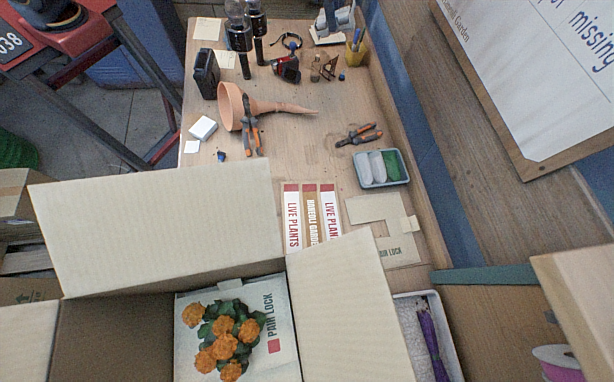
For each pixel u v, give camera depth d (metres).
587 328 0.146
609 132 0.314
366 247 0.193
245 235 0.261
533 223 0.429
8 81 1.774
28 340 0.208
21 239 1.251
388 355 0.170
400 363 0.163
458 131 0.579
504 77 0.444
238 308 0.446
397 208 0.714
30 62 0.657
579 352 0.151
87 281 0.236
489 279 0.457
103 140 0.897
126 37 0.848
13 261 1.225
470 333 0.527
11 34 0.608
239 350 0.373
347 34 1.014
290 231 0.641
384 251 0.653
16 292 0.970
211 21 0.949
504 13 0.431
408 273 0.645
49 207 0.220
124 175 0.229
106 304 0.288
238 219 0.257
